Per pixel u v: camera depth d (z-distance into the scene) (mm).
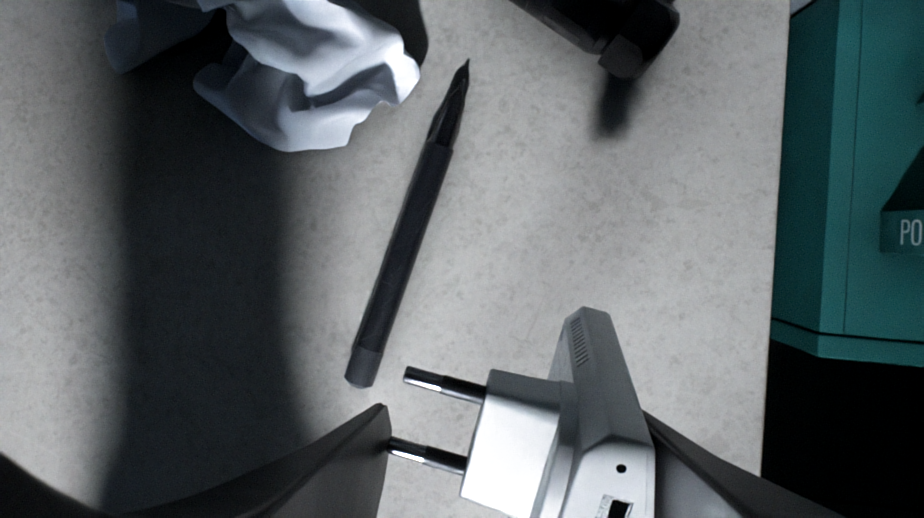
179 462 258
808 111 504
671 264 248
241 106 242
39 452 263
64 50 269
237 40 223
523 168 253
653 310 247
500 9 257
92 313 264
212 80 245
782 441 1147
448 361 252
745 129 248
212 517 71
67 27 270
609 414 120
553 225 252
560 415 126
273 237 259
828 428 1142
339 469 106
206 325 260
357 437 117
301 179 260
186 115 264
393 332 254
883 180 464
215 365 259
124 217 264
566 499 118
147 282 262
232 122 263
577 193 251
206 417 258
